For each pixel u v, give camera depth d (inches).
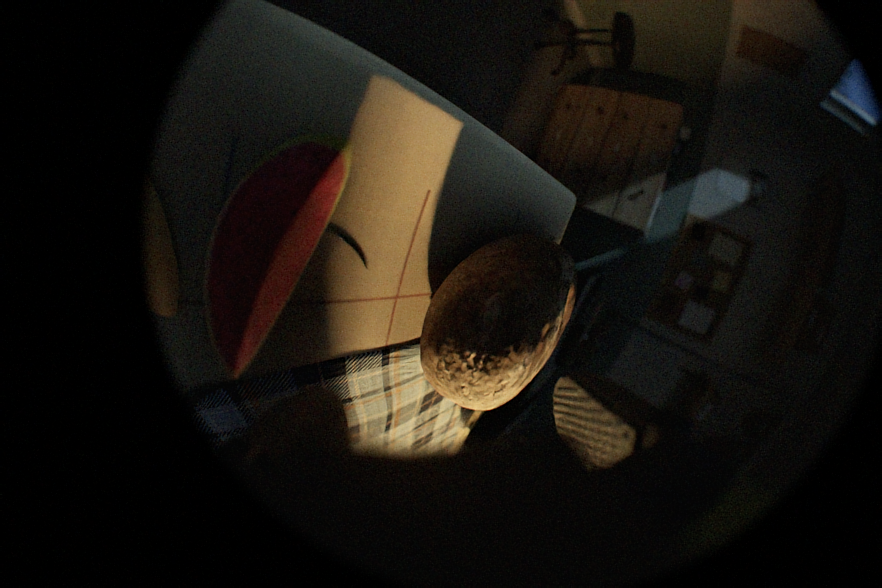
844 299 28.50
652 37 49.41
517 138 60.65
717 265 54.60
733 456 37.03
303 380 3.60
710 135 57.75
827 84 20.16
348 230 3.95
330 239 3.69
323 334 3.99
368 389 5.47
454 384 4.60
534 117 62.57
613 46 42.65
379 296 5.06
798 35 17.57
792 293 40.51
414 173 4.73
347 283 4.25
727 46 36.47
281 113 2.22
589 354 56.95
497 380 4.55
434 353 4.71
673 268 61.07
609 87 75.24
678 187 62.56
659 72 62.93
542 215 10.17
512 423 58.84
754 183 50.22
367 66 3.02
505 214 8.00
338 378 4.48
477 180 6.35
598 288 66.70
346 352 4.62
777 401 35.96
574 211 78.19
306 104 2.49
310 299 3.60
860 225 26.30
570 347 55.27
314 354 3.86
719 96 55.67
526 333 4.71
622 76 72.97
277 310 2.27
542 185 9.21
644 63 62.45
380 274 4.91
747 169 51.46
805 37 16.34
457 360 4.49
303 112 2.51
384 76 3.35
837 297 30.50
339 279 4.07
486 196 6.89
